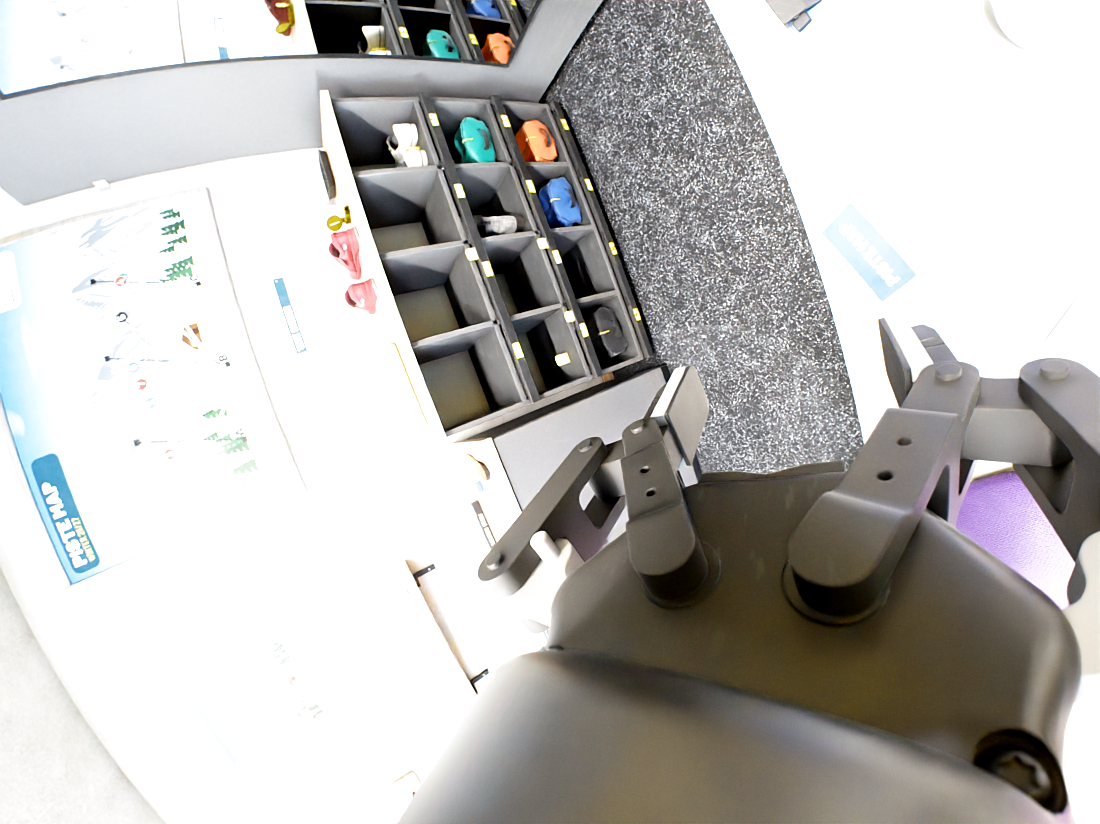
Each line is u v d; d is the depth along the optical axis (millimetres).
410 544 1365
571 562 93
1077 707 303
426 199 1314
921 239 282
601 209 1559
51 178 729
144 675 856
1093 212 176
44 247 781
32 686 615
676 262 1360
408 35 952
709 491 79
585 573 76
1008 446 60
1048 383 50
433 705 1330
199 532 996
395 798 1196
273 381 1174
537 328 1567
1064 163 180
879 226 307
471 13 955
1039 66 166
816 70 291
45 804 476
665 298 1467
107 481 870
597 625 64
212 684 960
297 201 1239
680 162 1182
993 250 241
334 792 1091
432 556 1402
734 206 1098
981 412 61
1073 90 157
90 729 729
